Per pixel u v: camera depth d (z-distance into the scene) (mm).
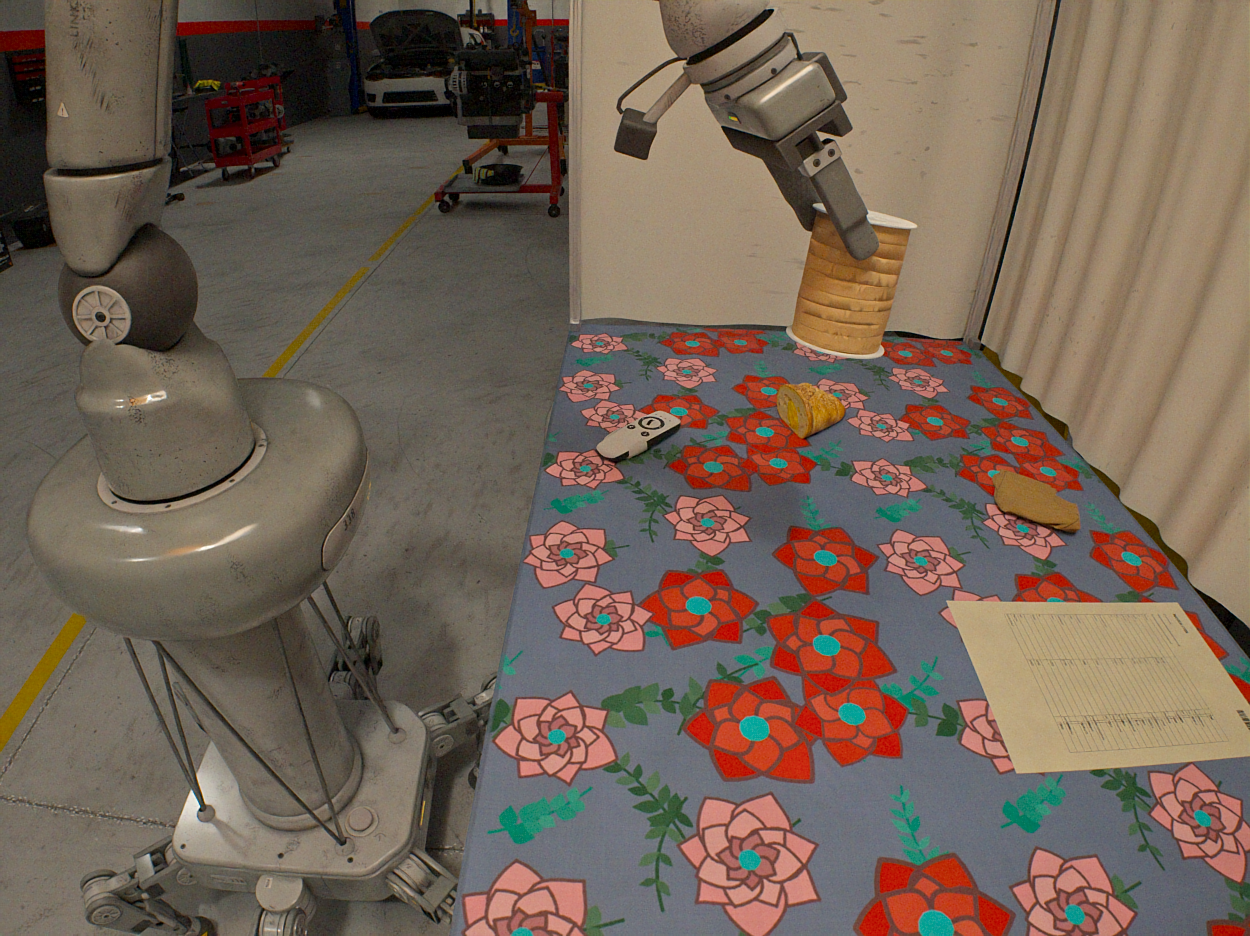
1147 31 769
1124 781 508
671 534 783
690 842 480
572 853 470
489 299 3369
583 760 537
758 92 380
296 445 666
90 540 533
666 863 466
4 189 4509
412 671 1454
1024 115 1051
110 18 383
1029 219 1132
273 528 581
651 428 939
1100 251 917
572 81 1049
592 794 512
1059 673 613
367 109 11602
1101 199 916
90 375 510
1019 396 1113
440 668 1466
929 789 515
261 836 845
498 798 505
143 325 507
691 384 1100
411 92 10071
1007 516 826
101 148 430
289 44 9673
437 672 1456
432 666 1469
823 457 930
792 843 479
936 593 709
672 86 413
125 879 788
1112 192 878
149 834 1073
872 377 1147
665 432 943
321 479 637
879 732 563
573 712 577
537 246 4170
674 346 1224
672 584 715
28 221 4342
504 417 2391
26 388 2521
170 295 517
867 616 680
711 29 364
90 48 387
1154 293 796
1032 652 636
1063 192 1014
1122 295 880
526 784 516
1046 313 1059
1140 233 836
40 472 2011
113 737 1234
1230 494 677
